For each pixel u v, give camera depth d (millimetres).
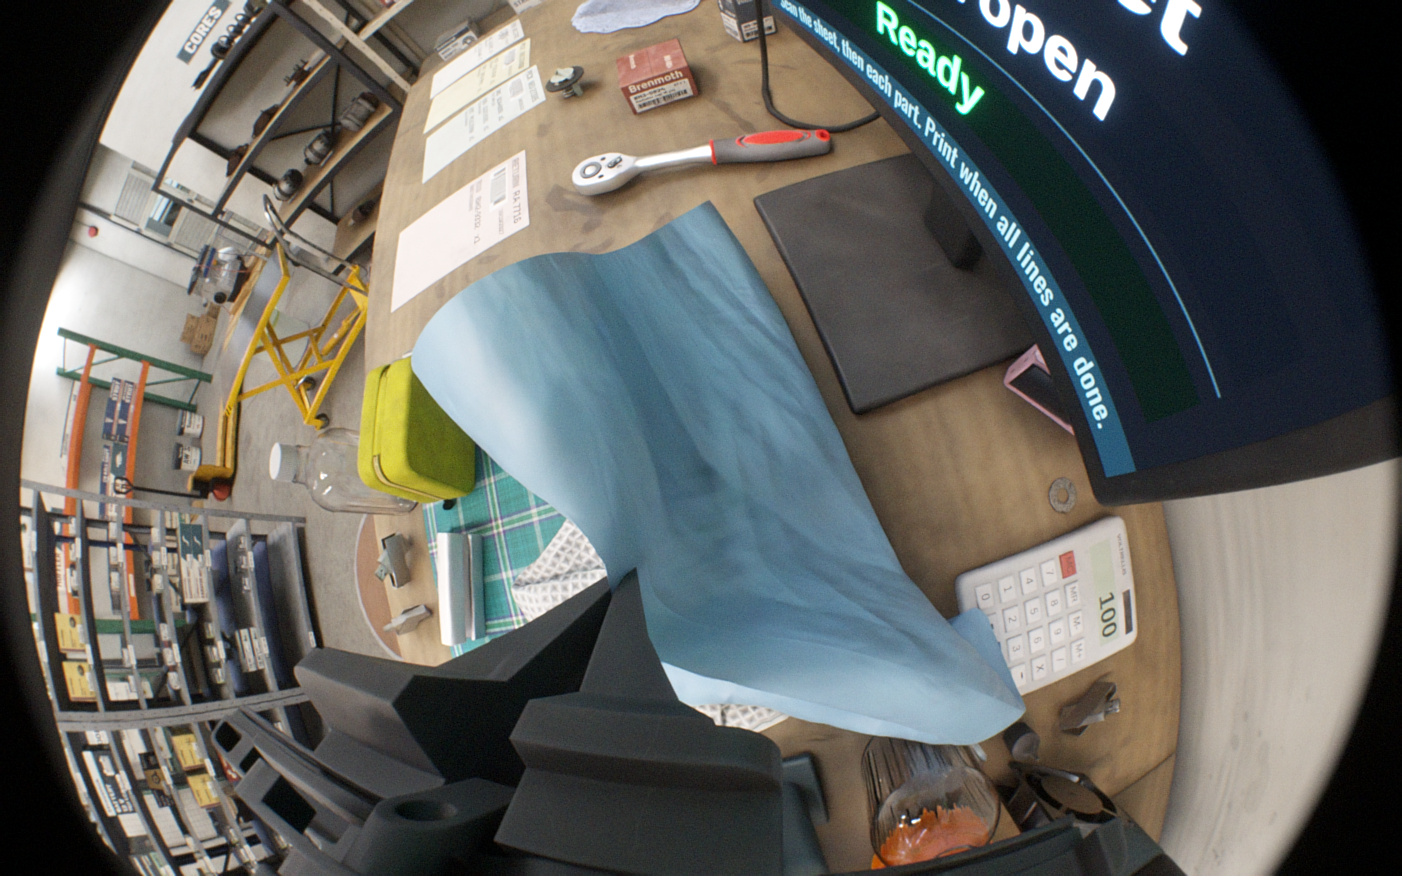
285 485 1911
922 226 280
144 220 1485
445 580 310
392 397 277
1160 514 212
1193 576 182
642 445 132
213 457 2541
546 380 103
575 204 385
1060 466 246
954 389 275
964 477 267
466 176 449
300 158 1360
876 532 235
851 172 300
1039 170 98
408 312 433
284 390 2057
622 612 93
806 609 159
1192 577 183
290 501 1872
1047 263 121
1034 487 251
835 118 325
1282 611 74
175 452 2392
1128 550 205
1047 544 235
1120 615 201
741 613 147
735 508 185
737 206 337
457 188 449
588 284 132
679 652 121
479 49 544
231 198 1230
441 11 1037
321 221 1845
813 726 271
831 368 301
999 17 64
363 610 716
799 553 197
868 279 287
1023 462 255
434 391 104
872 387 278
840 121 324
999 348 256
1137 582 213
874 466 285
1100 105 54
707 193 347
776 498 205
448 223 438
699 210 245
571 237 379
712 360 217
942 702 135
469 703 57
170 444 2628
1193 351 63
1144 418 95
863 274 289
